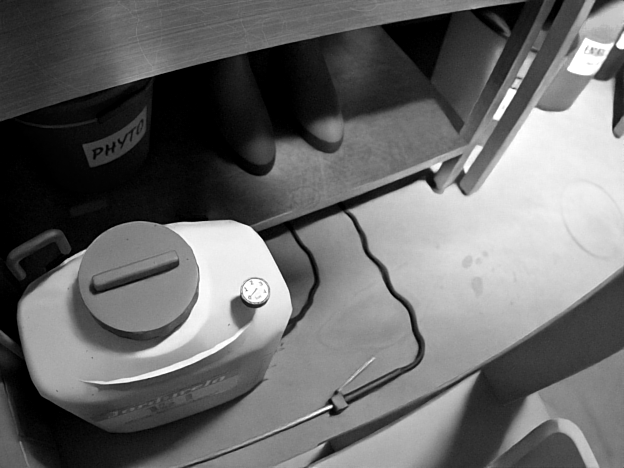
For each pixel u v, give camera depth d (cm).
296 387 85.1
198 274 48.8
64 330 48.7
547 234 107.7
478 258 103.2
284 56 92.4
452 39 111.7
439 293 97.8
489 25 95.8
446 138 97.6
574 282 99.5
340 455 25.4
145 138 83.5
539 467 22.3
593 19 104.5
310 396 84.1
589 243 106.4
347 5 49.1
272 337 55.6
